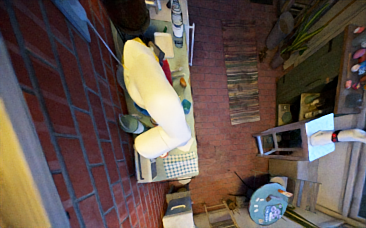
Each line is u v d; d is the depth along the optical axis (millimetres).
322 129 1020
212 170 1715
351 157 1213
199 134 1579
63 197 266
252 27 1490
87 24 404
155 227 862
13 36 214
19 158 106
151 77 186
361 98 1086
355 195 1248
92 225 332
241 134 1722
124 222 486
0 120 99
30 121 116
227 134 1672
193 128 722
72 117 313
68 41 324
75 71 335
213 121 1593
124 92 609
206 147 1632
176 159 720
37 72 244
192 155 748
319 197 1582
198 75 1450
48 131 251
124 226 483
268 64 1632
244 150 1779
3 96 100
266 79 1664
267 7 1498
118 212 455
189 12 1315
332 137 909
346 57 967
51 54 275
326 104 1364
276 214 1197
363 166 1167
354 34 946
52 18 287
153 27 590
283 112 1718
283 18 1374
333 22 1248
